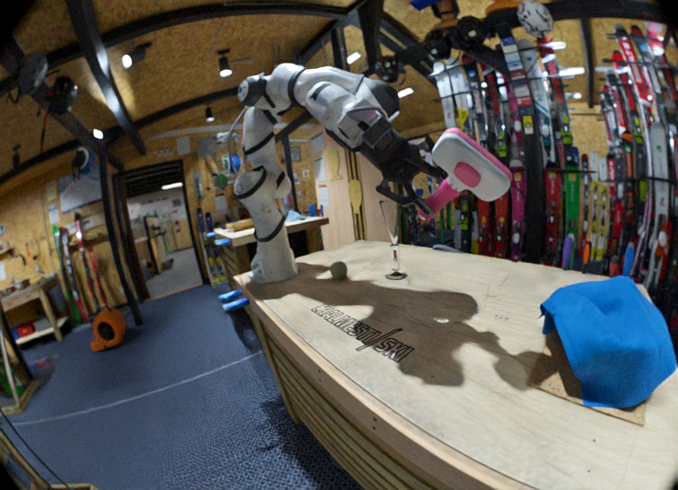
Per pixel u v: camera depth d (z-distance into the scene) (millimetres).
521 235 1213
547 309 252
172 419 952
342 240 2648
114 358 1437
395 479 352
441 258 816
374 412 257
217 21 1115
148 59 1069
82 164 978
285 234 805
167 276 4309
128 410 914
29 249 1335
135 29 614
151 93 1591
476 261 733
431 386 281
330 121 389
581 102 1798
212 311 2471
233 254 1848
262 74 536
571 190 886
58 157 1377
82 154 953
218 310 2493
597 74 1131
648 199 568
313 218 1975
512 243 1239
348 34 1998
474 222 1514
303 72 490
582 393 166
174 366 1464
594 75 1182
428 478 258
